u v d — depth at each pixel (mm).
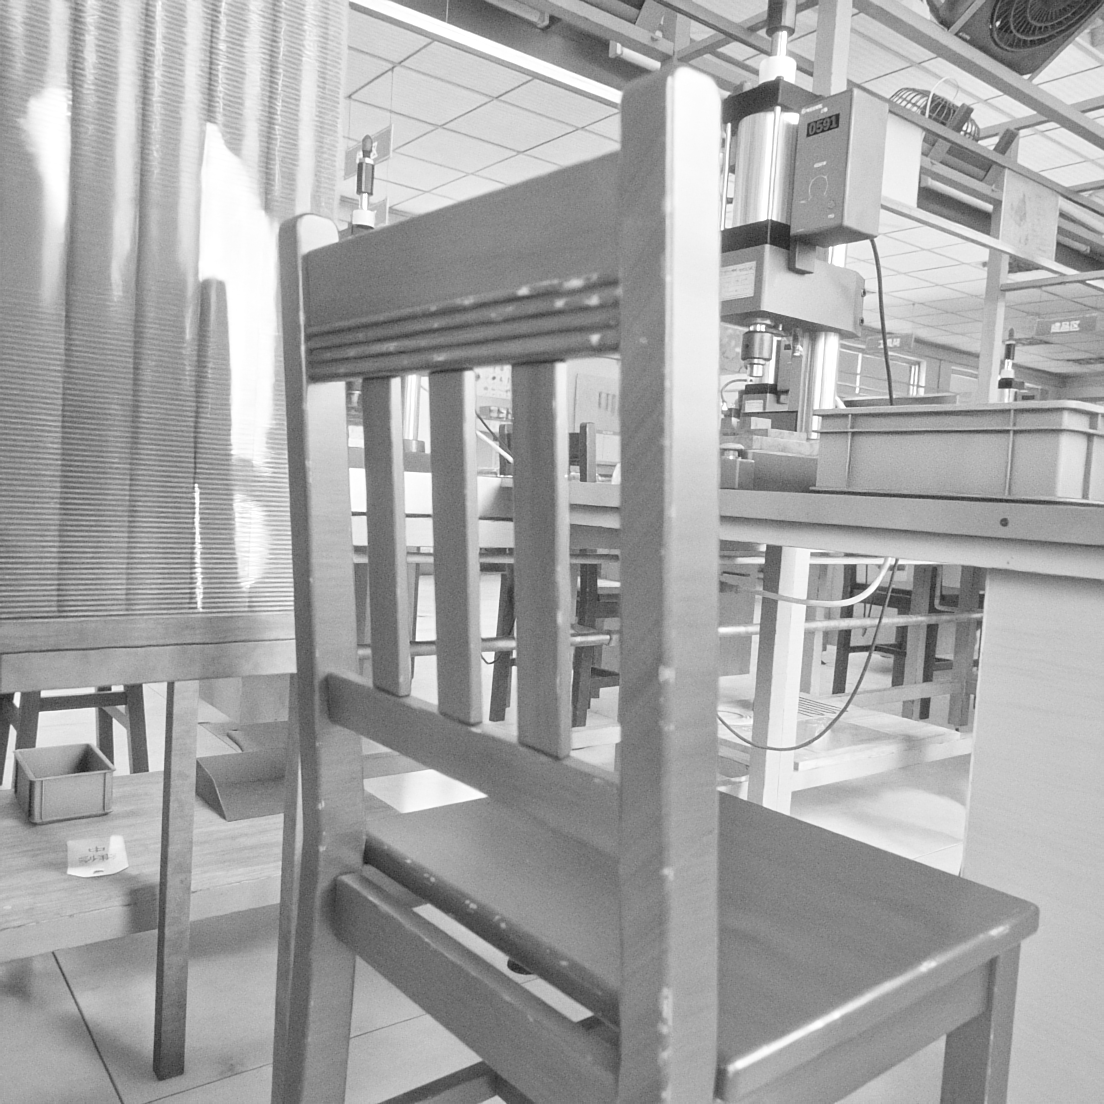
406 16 1550
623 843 483
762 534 1123
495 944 652
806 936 650
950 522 910
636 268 443
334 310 680
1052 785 888
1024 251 2737
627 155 442
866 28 4284
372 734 697
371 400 664
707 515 459
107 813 1431
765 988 578
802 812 2328
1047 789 892
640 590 459
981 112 5105
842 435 1102
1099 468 956
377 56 4872
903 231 7369
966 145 2520
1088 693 864
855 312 1394
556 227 494
